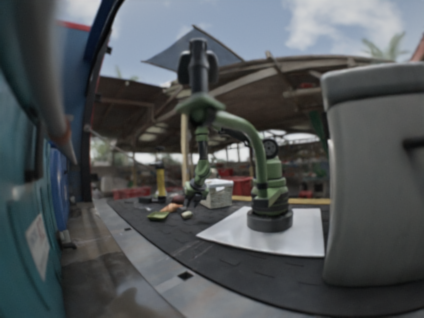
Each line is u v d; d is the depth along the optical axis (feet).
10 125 0.221
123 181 19.243
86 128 3.015
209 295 0.704
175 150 34.777
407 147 0.326
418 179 0.286
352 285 0.446
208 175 1.910
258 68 6.759
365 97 0.529
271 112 13.195
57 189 1.285
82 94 3.046
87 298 0.474
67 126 0.482
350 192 0.571
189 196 1.979
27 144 0.409
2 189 0.165
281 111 12.745
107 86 8.526
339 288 0.491
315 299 0.494
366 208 0.499
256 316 0.497
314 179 10.687
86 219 1.862
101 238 1.349
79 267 0.744
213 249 1.311
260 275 0.855
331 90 0.631
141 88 10.086
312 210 1.892
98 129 17.024
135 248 1.265
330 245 0.646
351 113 0.567
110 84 8.438
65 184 2.017
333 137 0.680
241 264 1.027
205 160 1.896
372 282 0.359
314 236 1.173
